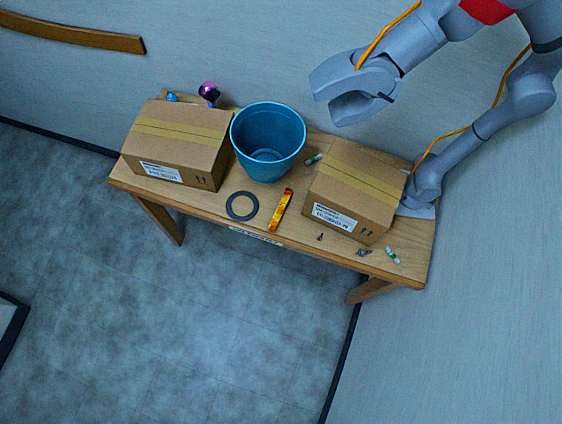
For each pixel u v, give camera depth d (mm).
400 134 836
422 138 815
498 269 508
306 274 1538
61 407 1252
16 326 1325
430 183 733
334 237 830
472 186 706
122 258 1527
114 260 1521
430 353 648
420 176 756
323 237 829
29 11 794
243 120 787
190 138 778
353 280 1535
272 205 854
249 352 1403
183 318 1443
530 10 323
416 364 692
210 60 809
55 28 805
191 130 786
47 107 1381
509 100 460
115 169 876
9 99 1435
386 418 716
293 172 890
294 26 632
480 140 569
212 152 766
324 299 1500
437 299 715
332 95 438
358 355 1166
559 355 325
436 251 814
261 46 715
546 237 406
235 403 1318
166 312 1448
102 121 1347
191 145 771
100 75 1008
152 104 815
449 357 566
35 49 959
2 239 1524
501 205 556
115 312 1432
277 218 817
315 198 726
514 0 301
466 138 592
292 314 1471
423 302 788
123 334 1398
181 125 791
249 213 844
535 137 491
